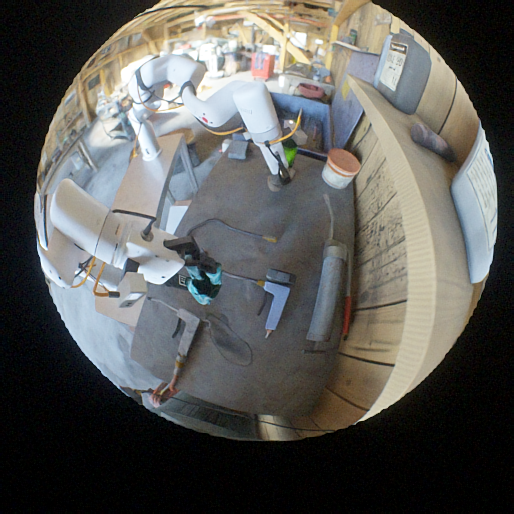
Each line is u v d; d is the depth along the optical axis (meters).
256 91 0.275
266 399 0.241
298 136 0.390
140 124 0.578
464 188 0.066
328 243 0.462
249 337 0.354
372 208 0.512
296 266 0.473
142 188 0.655
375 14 0.255
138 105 0.478
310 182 0.653
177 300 0.384
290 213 0.569
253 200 0.585
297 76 1.755
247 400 0.235
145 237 0.194
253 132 0.365
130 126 2.125
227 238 0.503
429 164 0.112
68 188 0.102
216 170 0.649
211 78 3.918
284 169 0.439
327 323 0.333
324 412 0.181
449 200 0.088
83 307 0.740
